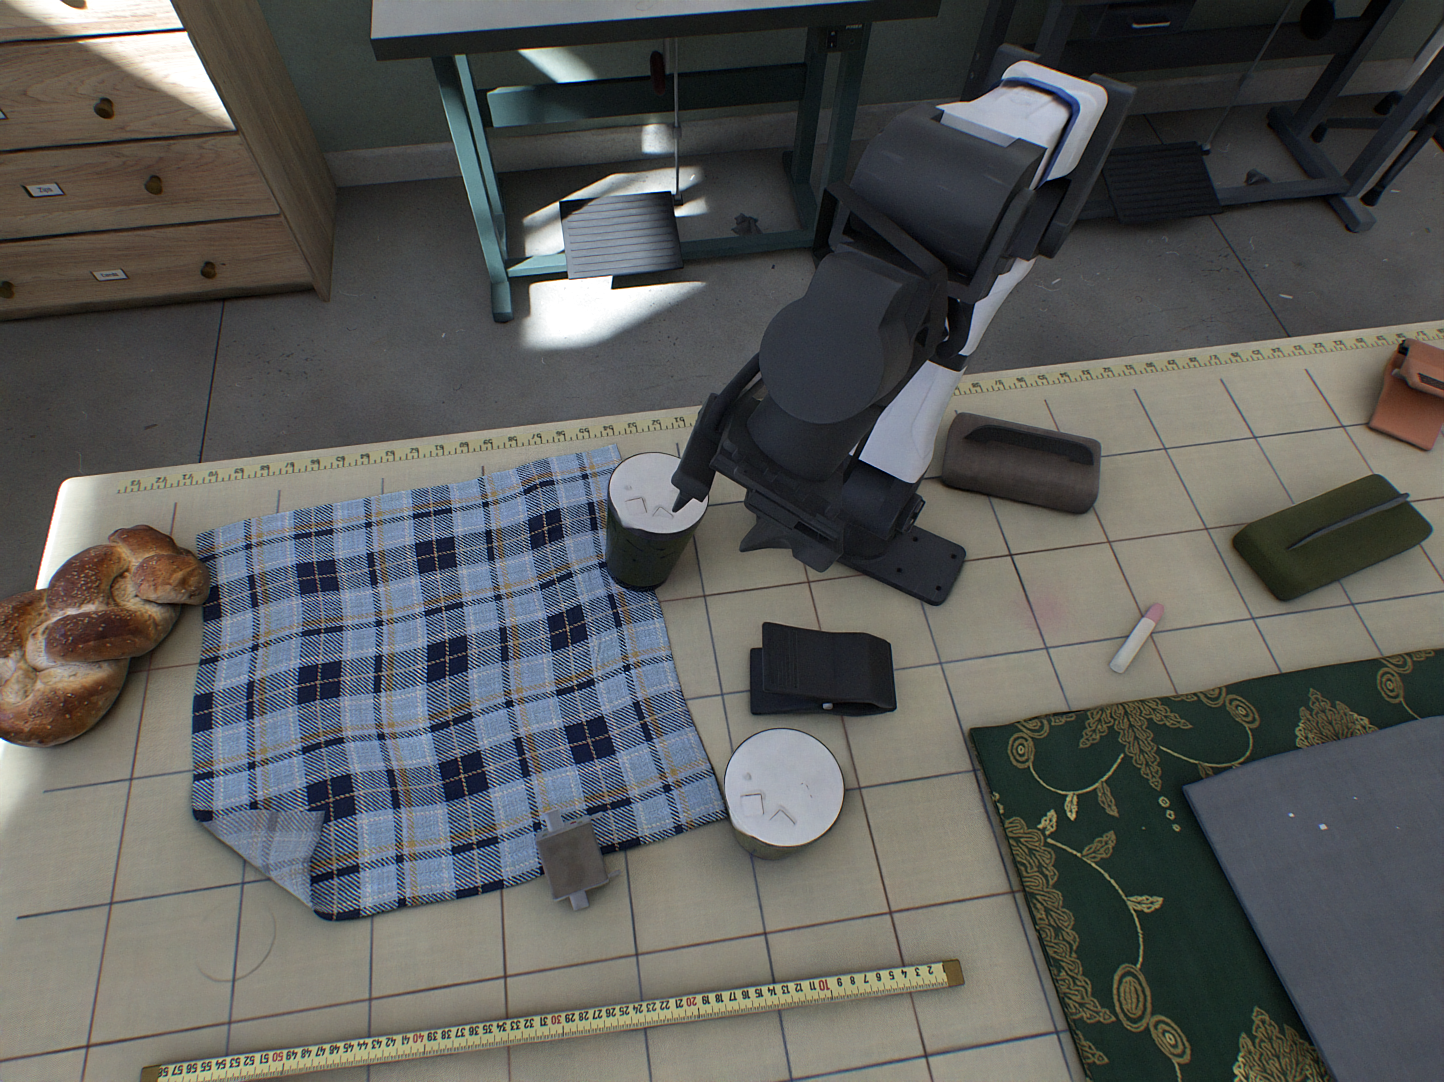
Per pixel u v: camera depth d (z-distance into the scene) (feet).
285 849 2.330
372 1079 2.113
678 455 3.035
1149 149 7.552
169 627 2.616
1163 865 2.324
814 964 2.247
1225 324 7.239
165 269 6.662
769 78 6.928
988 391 3.190
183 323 7.137
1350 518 2.677
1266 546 2.737
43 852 2.365
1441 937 2.203
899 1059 2.144
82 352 6.974
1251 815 2.342
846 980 2.178
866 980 2.178
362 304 7.260
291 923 2.283
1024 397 3.177
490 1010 2.188
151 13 5.096
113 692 2.512
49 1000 2.190
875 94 8.039
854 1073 2.128
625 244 7.040
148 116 5.620
